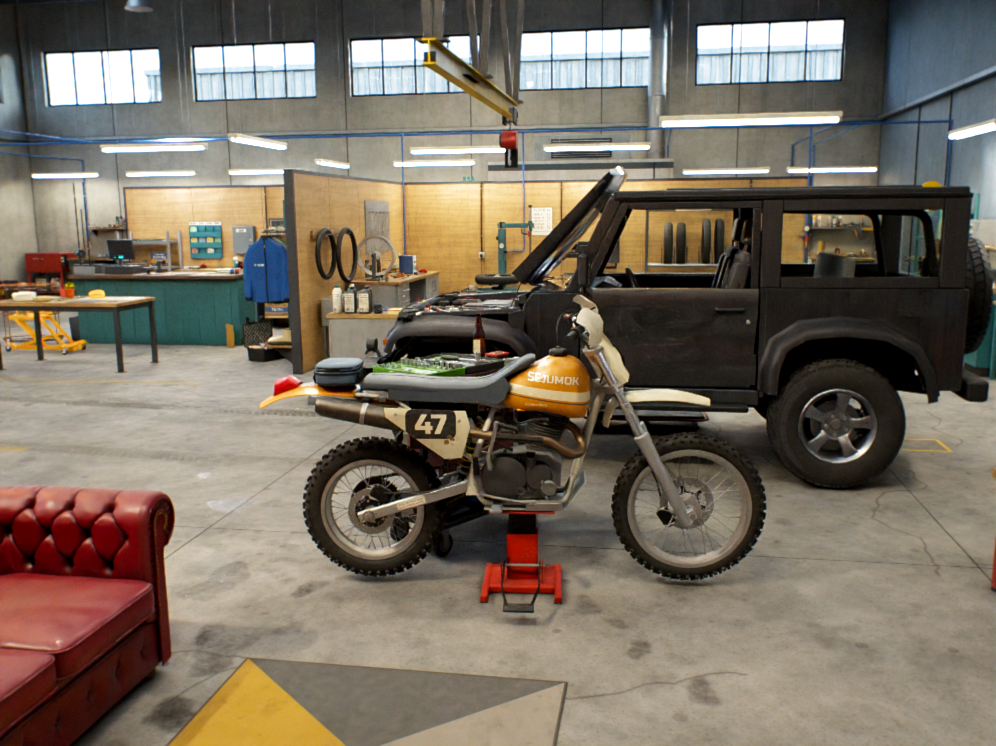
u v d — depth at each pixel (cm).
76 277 1226.2
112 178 1887.2
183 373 1006.0
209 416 787.6
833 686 330.3
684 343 574.3
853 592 411.6
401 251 1374.0
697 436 406.4
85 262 1855.3
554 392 391.3
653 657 353.1
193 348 1197.1
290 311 982.0
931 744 293.9
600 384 406.0
